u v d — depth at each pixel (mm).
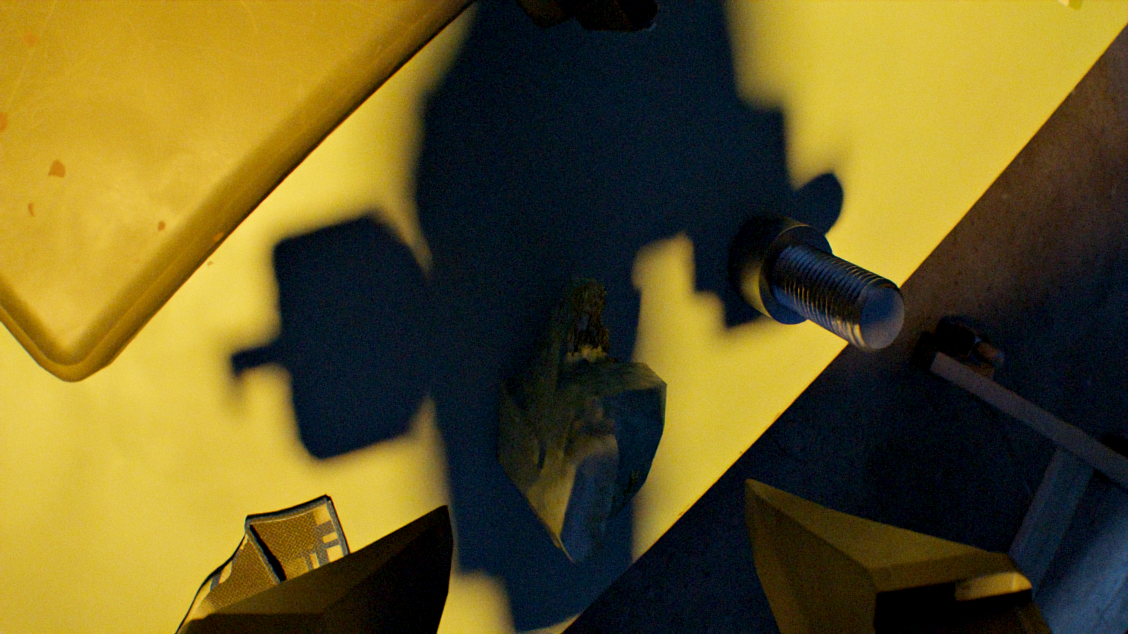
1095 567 1705
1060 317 1444
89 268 162
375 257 258
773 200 298
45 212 156
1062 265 1412
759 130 290
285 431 262
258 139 168
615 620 1270
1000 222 1332
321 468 269
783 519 179
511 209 268
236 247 243
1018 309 1397
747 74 283
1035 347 1438
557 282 280
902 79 304
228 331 248
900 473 1393
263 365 254
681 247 291
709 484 321
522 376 280
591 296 261
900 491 1404
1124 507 1689
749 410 318
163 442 249
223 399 252
